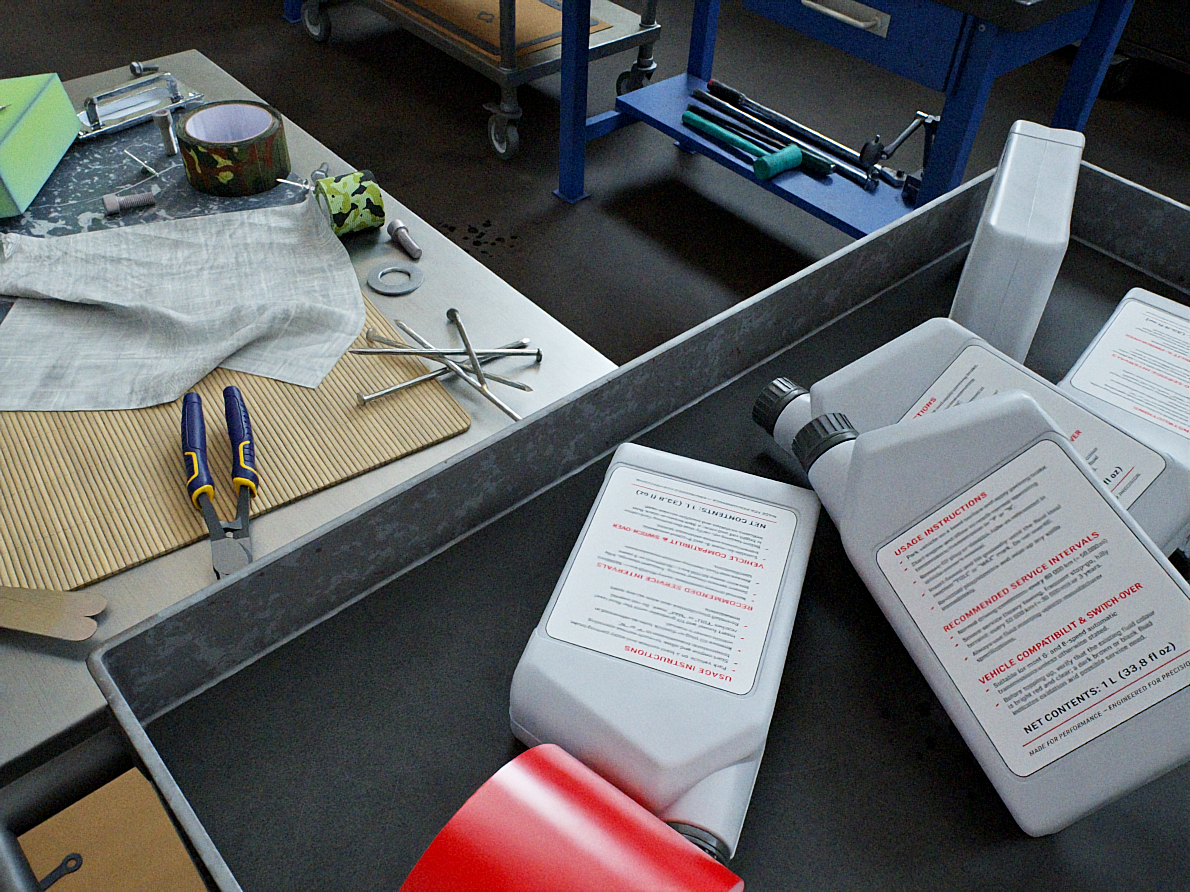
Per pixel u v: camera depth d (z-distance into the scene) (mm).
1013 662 529
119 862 1096
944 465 574
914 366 674
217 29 3406
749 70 3351
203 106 1051
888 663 622
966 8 1591
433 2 2944
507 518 694
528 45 2751
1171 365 751
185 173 1059
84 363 829
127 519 713
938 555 564
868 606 653
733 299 2415
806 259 2552
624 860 395
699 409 783
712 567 594
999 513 553
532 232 2588
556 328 897
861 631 638
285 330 863
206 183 1020
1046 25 1808
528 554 672
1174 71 3493
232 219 997
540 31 2826
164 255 948
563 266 2484
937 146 1794
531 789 415
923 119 2194
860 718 593
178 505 724
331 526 589
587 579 584
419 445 778
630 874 390
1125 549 515
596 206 2693
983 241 741
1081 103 2024
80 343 851
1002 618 537
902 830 545
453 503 653
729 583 586
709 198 2747
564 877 385
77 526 706
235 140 1083
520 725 546
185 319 851
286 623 608
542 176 2794
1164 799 564
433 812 541
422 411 806
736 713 524
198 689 586
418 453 777
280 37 3381
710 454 748
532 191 2734
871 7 1751
